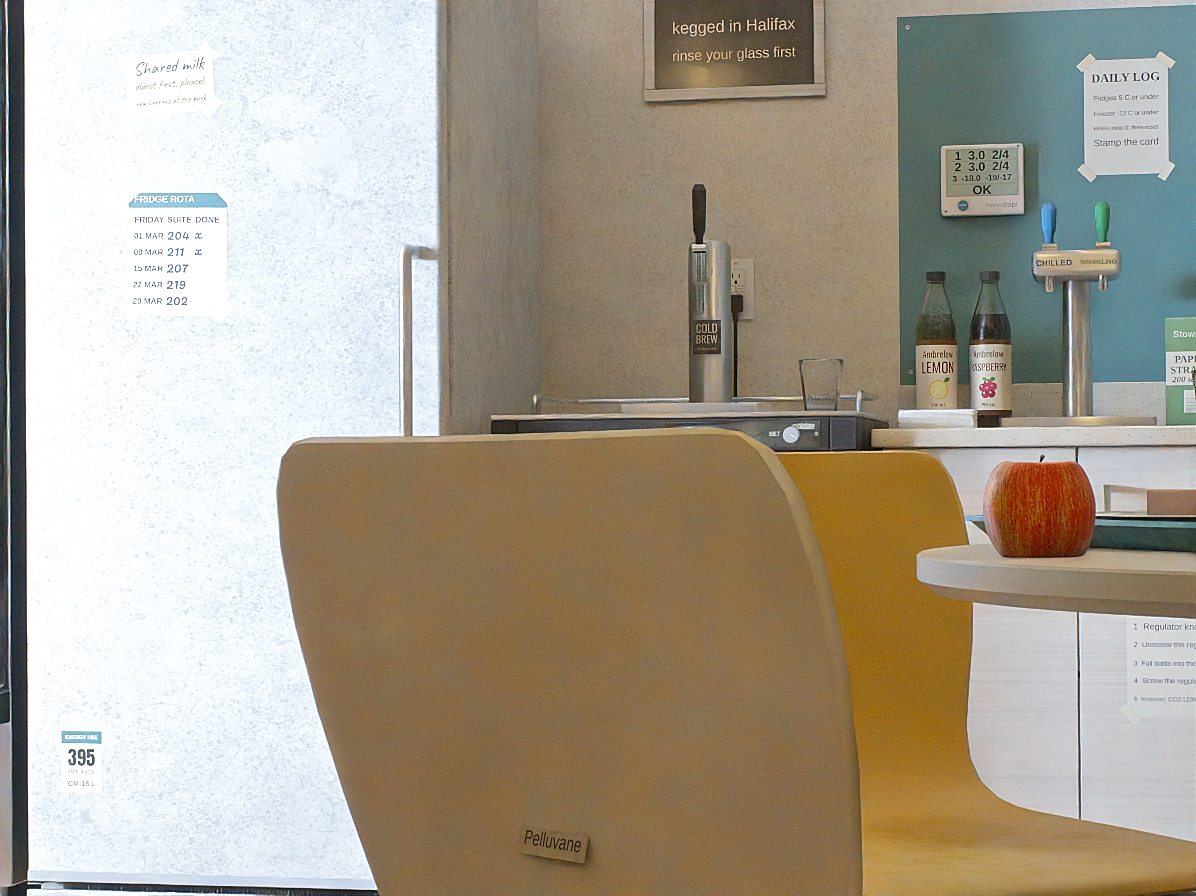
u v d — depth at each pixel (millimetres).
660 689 1147
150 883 4108
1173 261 4572
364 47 4051
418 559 1257
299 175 4070
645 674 1152
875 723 2515
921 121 4663
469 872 1291
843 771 1083
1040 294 4618
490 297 4331
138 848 4113
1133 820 3983
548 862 1237
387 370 4039
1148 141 4582
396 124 4039
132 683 4118
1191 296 4566
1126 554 1740
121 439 4125
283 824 4066
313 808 4056
